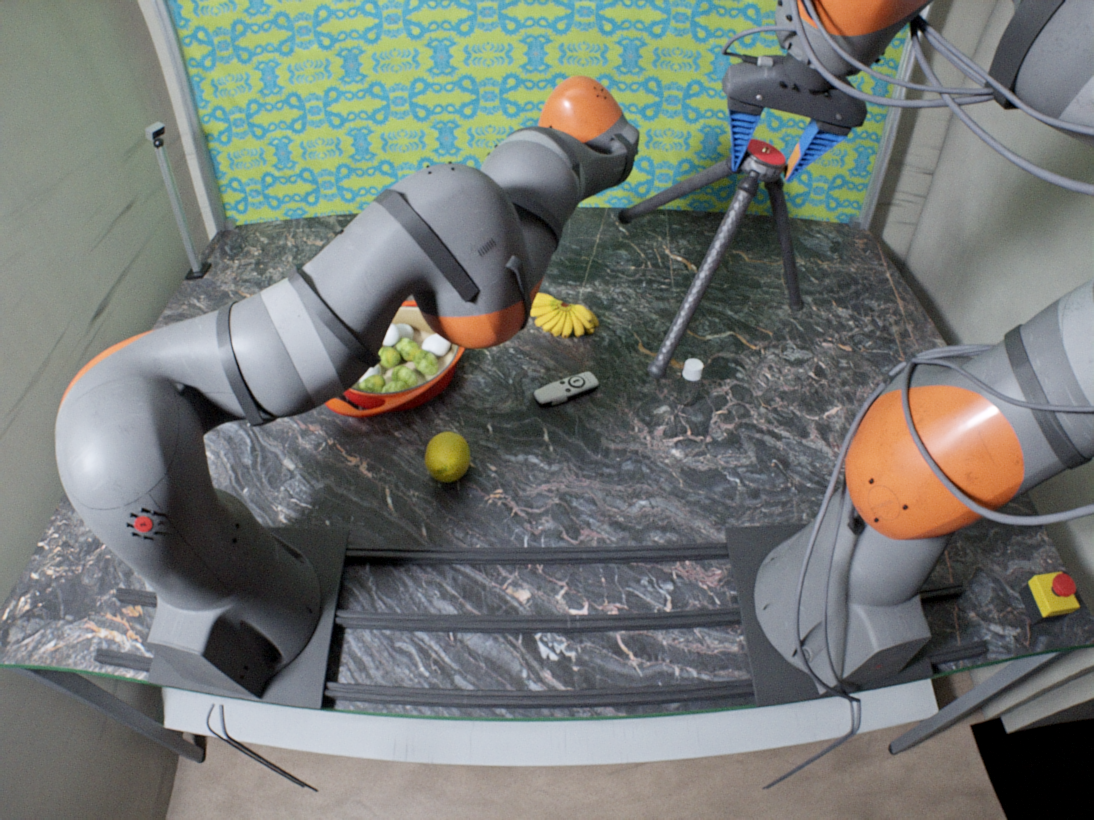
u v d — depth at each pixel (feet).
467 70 4.436
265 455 3.431
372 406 3.606
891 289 4.751
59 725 3.036
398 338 3.861
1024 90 1.033
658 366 2.434
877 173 4.970
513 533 3.138
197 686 2.379
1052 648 2.589
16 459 2.888
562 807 4.310
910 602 2.230
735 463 3.467
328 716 4.042
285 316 1.825
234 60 4.116
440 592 2.900
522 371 3.937
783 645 2.576
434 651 2.693
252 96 4.385
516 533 3.138
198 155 4.622
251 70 4.209
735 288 4.617
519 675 2.631
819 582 2.367
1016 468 1.419
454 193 1.913
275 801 4.147
